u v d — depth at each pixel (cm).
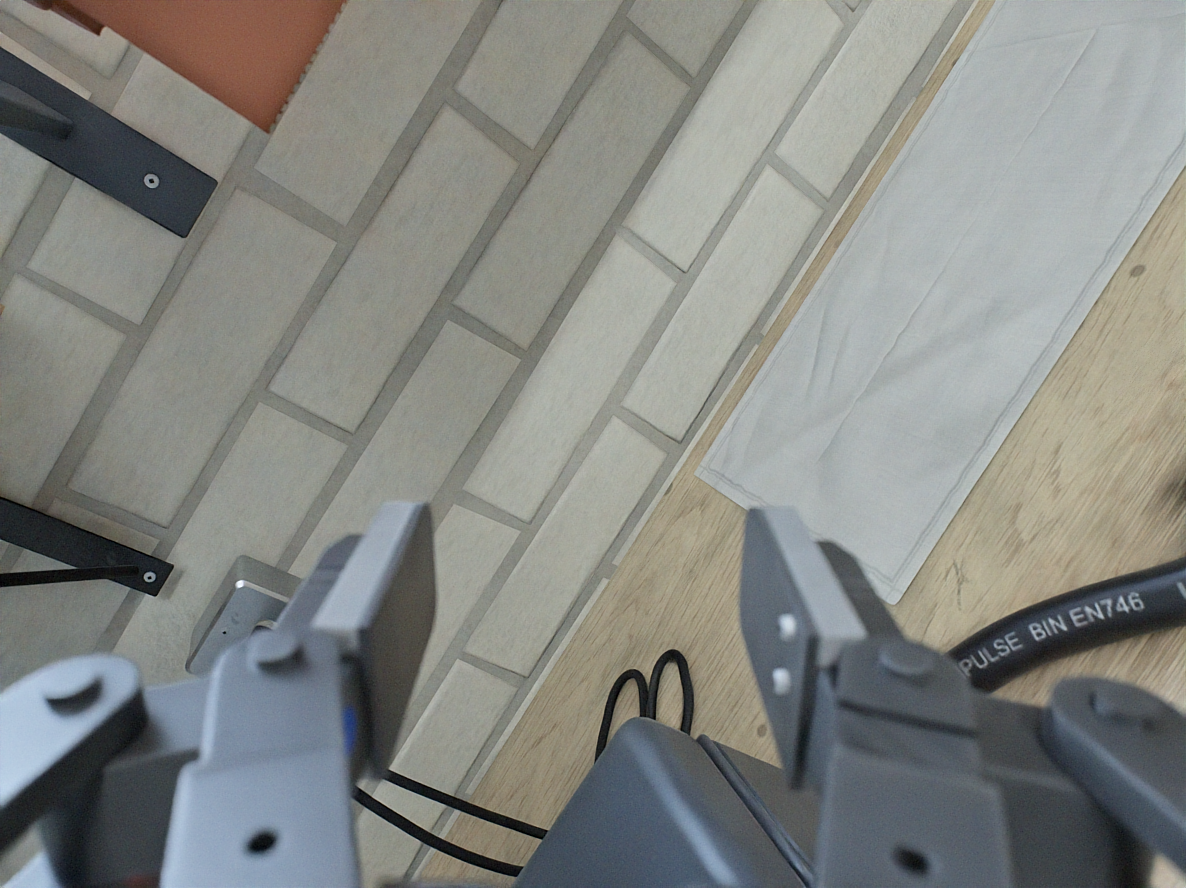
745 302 63.5
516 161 54.6
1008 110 53.6
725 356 64.2
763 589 11.3
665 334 62.1
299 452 55.0
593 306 59.4
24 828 6.9
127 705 7.9
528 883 34.6
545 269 57.1
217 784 6.2
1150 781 6.8
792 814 34.4
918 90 64.1
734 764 35.8
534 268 56.9
